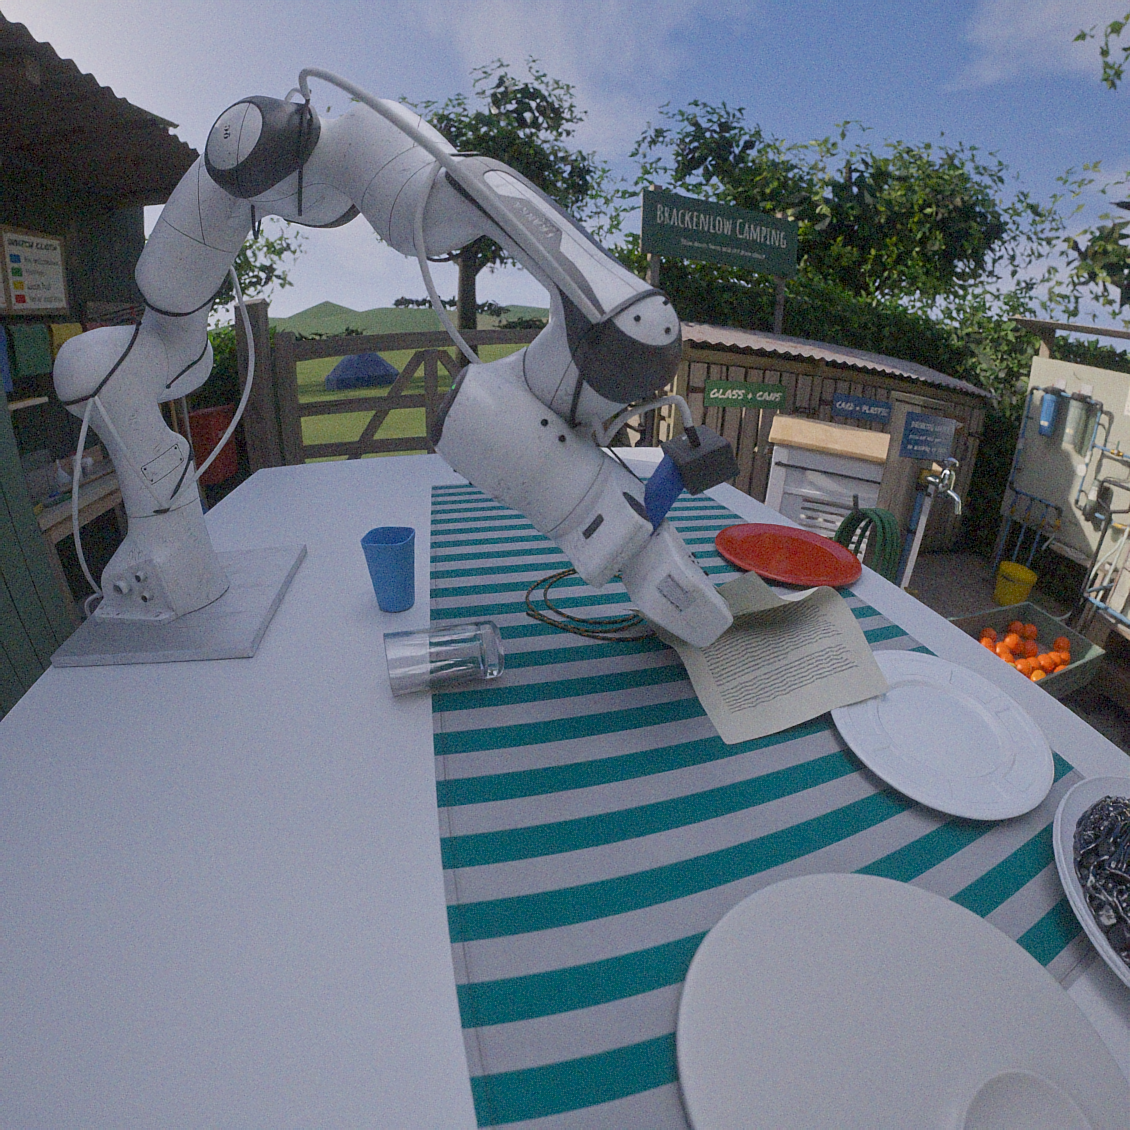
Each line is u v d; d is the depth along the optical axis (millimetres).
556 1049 207
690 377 2245
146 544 529
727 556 797
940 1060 160
